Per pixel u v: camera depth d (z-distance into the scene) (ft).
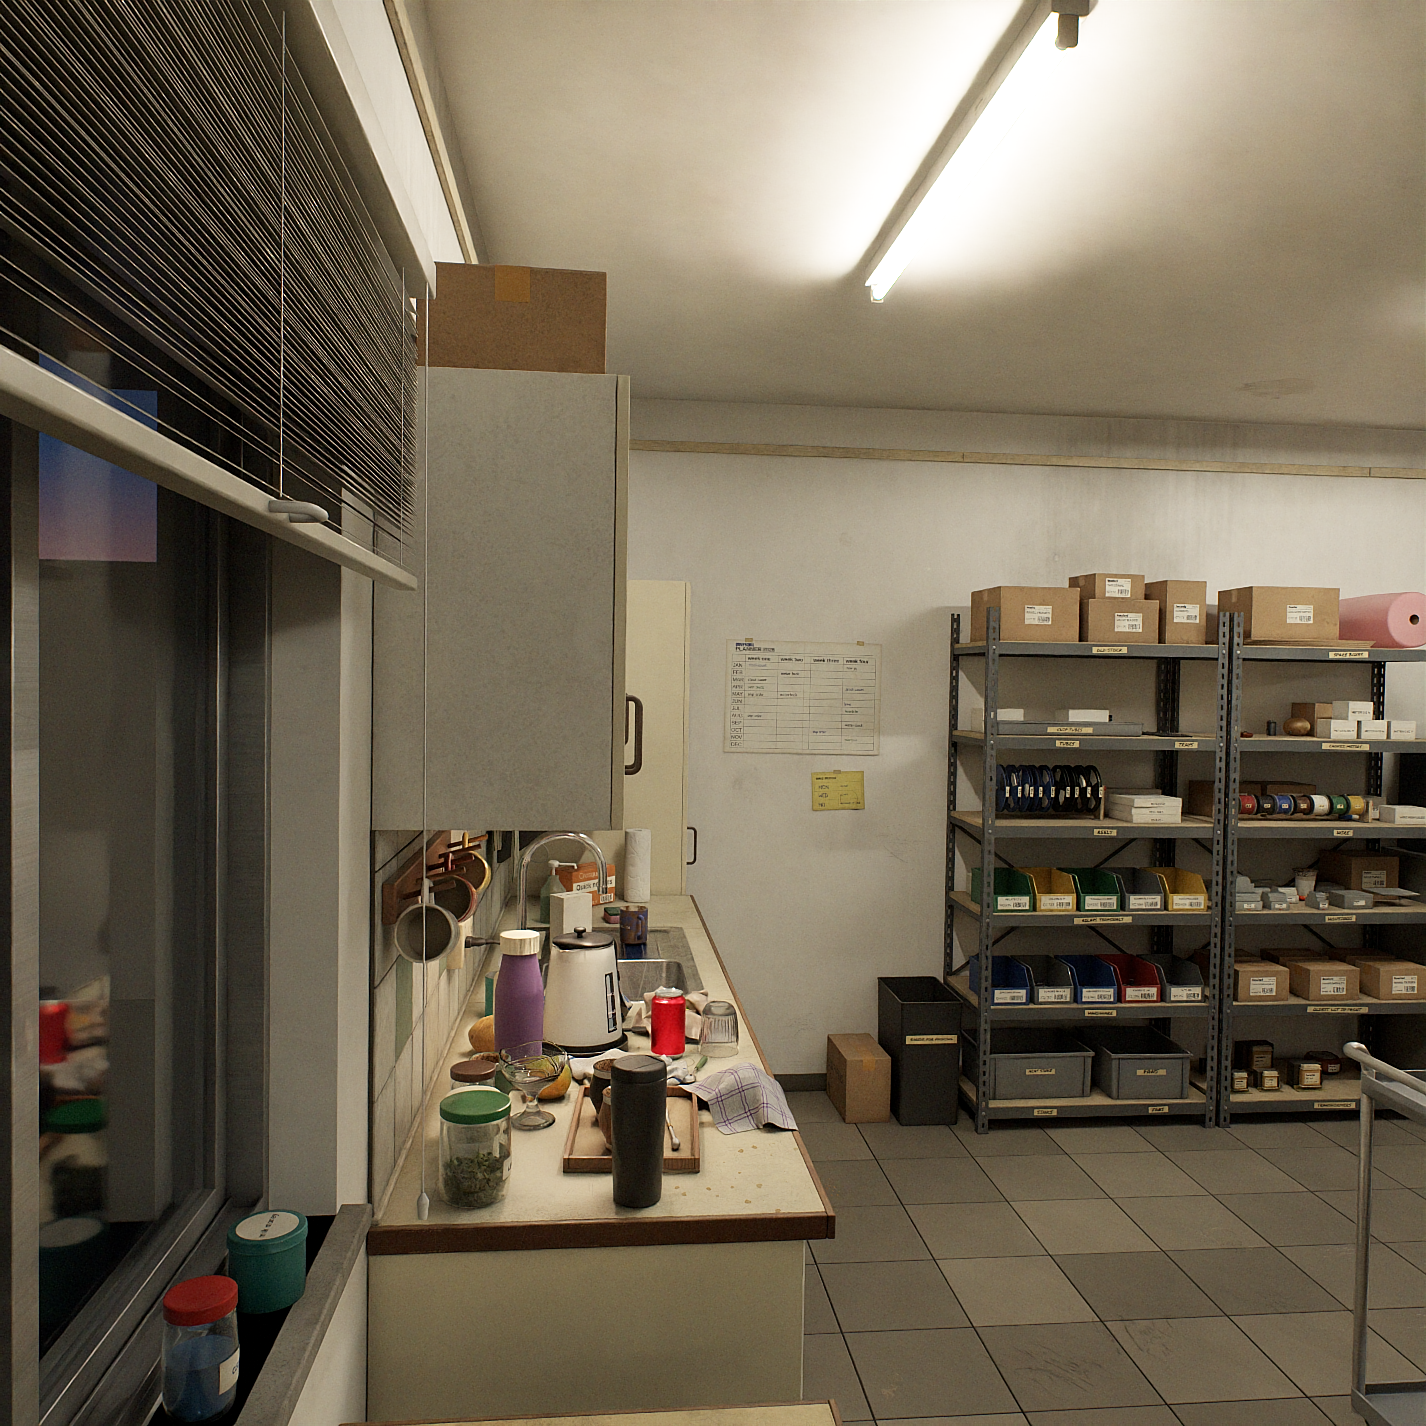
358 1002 4.680
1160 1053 14.676
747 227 8.947
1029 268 9.730
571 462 4.919
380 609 4.854
